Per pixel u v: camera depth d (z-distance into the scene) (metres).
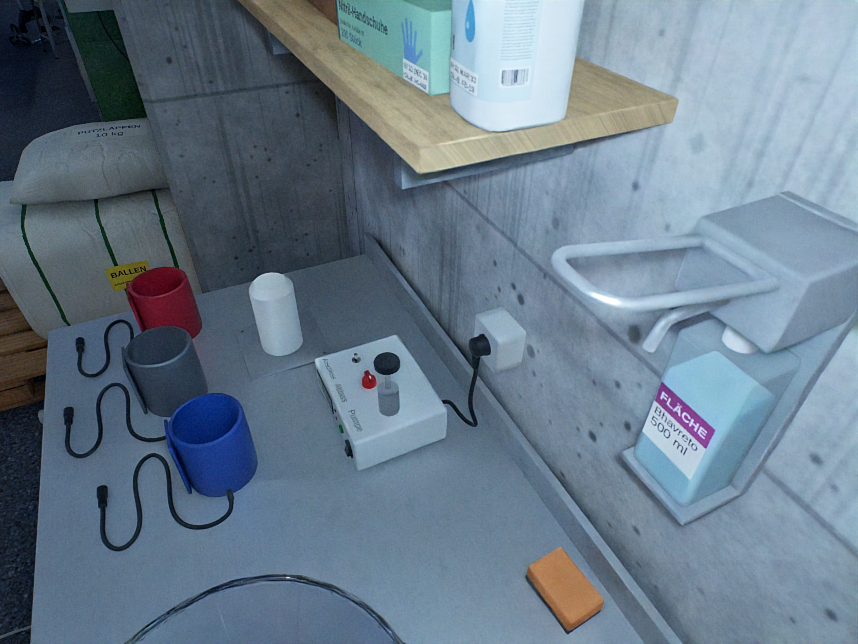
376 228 1.454
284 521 0.892
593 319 0.722
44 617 0.781
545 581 0.786
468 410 1.071
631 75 0.559
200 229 1.537
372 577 0.825
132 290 1.137
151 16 1.217
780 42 0.423
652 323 0.626
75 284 2.153
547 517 0.900
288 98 1.436
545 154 0.649
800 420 0.493
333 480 0.950
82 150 2.041
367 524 0.889
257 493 0.931
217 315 1.284
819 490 0.495
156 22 1.227
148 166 2.088
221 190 1.499
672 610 0.739
